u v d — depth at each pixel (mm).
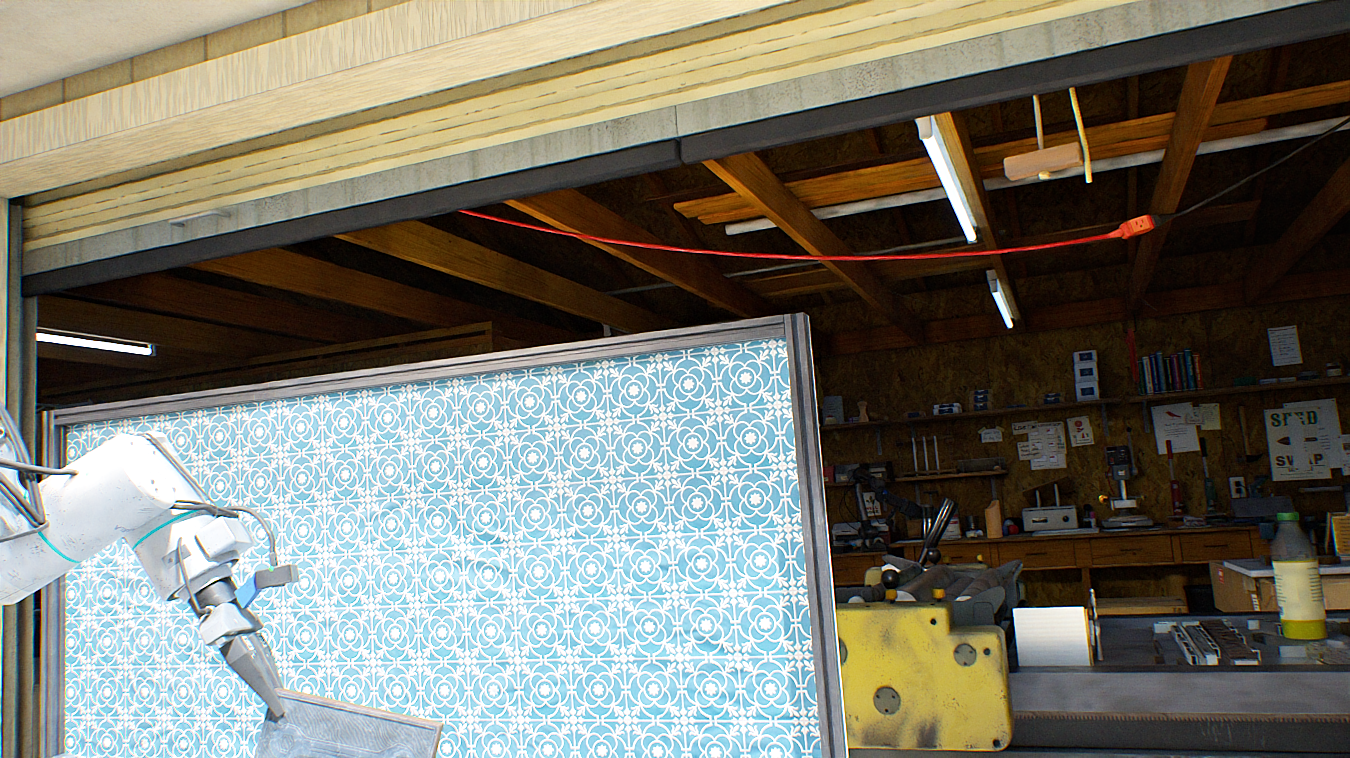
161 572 1191
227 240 2176
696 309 6978
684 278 4186
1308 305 5673
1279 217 5636
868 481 5957
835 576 5851
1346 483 5269
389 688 1680
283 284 3738
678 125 1802
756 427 1508
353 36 1858
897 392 6484
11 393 2363
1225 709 1598
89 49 2052
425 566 1679
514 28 1729
